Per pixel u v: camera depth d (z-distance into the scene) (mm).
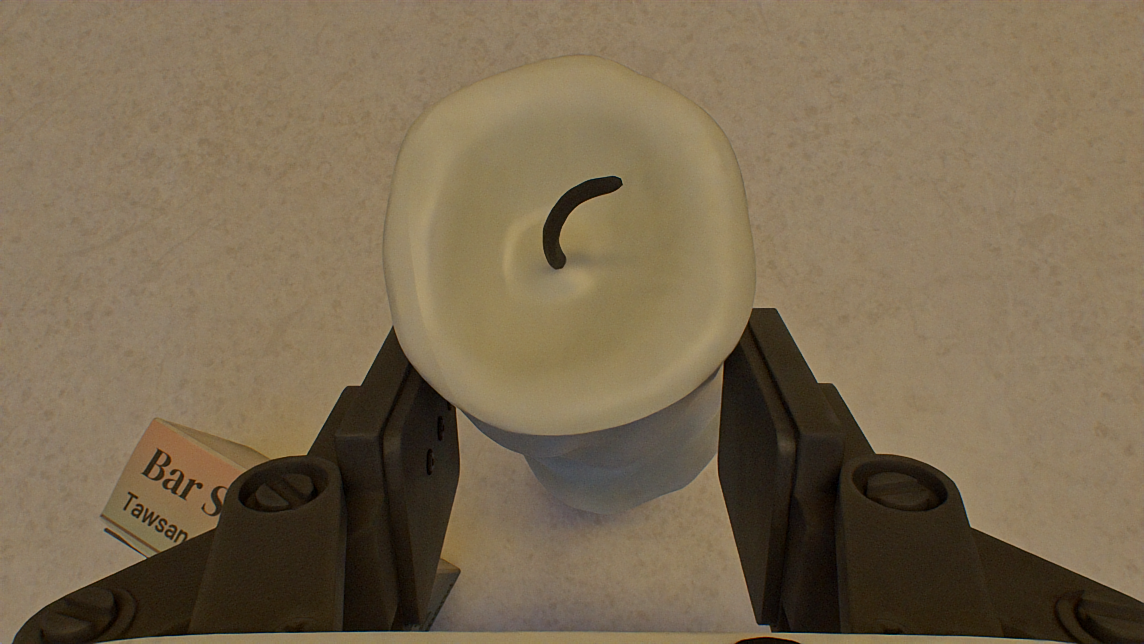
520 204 99
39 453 315
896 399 297
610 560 289
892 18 341
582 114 95
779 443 94
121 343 326
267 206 338
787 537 98
